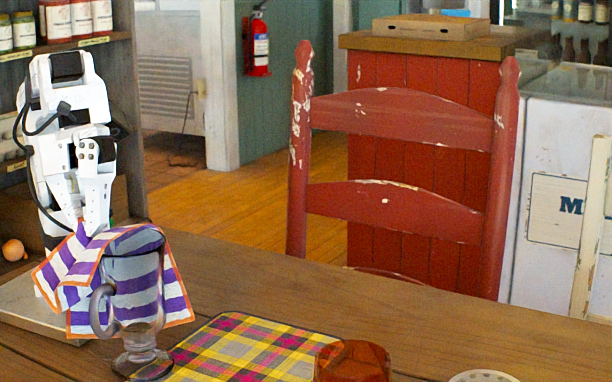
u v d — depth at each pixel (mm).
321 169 3968
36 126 788
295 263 937
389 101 1088
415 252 2078
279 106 4305
